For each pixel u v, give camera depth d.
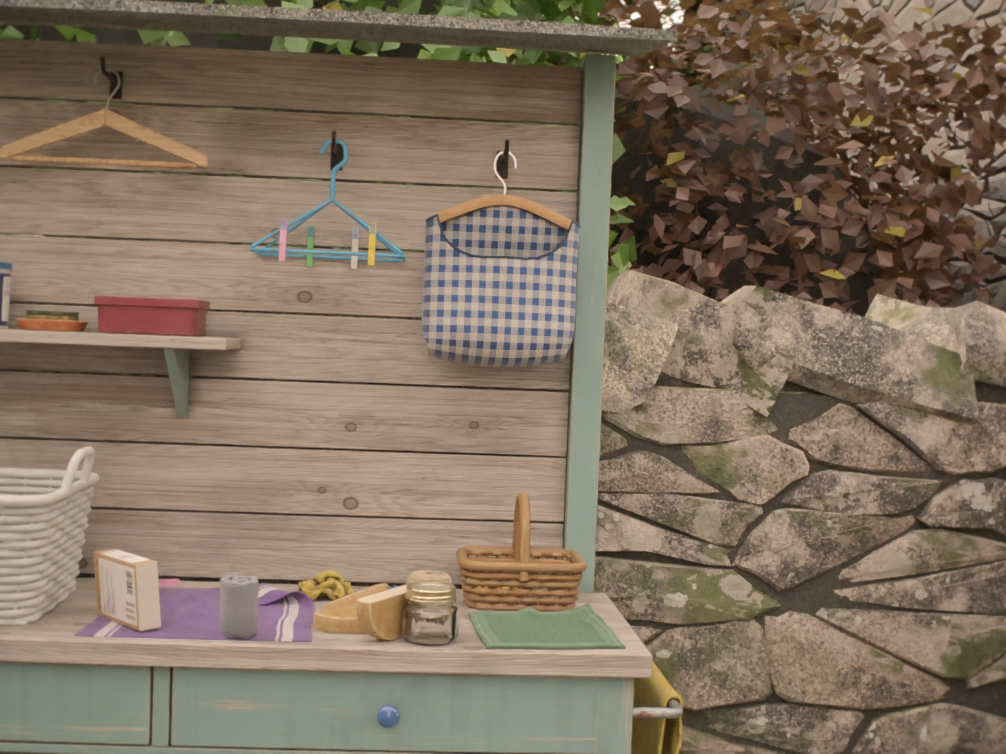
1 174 2.283
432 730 1.899
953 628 2.517
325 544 2.347
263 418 2.331
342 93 2.321
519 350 2.231
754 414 2.494
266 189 2.318
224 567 2.335
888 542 2.525
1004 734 2.535
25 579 1.897
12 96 2.280
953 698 2.546
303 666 1.862
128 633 1.888
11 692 1.853
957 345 2.510
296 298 2.328
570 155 2.355
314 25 2.132
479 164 2.343
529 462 2.368
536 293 2.222
